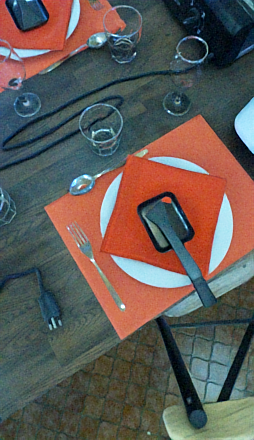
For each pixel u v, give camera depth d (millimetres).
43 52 635
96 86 639
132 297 529
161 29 674
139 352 1209
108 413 1157
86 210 570
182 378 487
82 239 555
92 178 577
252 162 590
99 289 533
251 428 403
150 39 668
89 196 577
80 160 596
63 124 617
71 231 560
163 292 530
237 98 626
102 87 630
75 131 604
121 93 634
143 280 513
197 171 563
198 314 1243
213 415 431
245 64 647
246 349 556
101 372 1193
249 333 601
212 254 525
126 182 557
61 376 499
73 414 1158
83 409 1163
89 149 602
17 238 559
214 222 539
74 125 616
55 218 567
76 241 553
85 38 671
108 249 524
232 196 572
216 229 538
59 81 644
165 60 653
